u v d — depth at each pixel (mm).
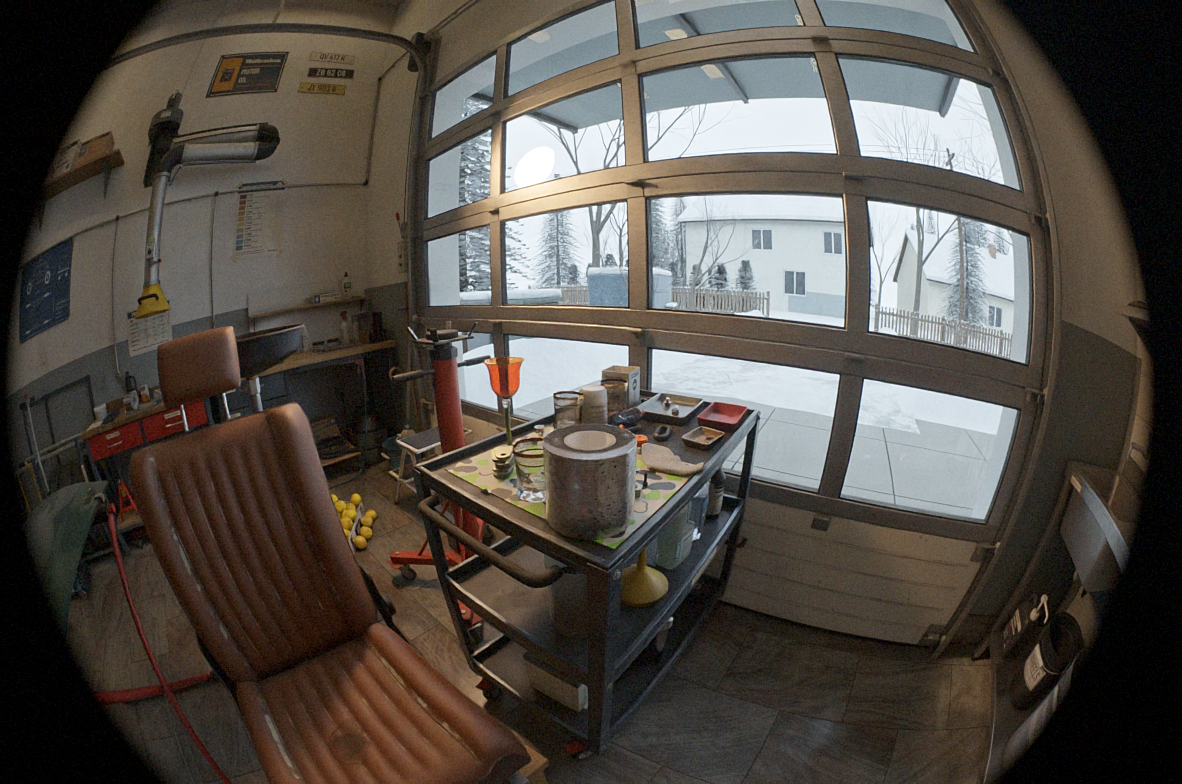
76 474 553
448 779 369
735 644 1154
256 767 354
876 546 944
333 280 2560
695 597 1188
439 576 852
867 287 857
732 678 998
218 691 564
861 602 984
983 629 605
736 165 1004
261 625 524
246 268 1954
